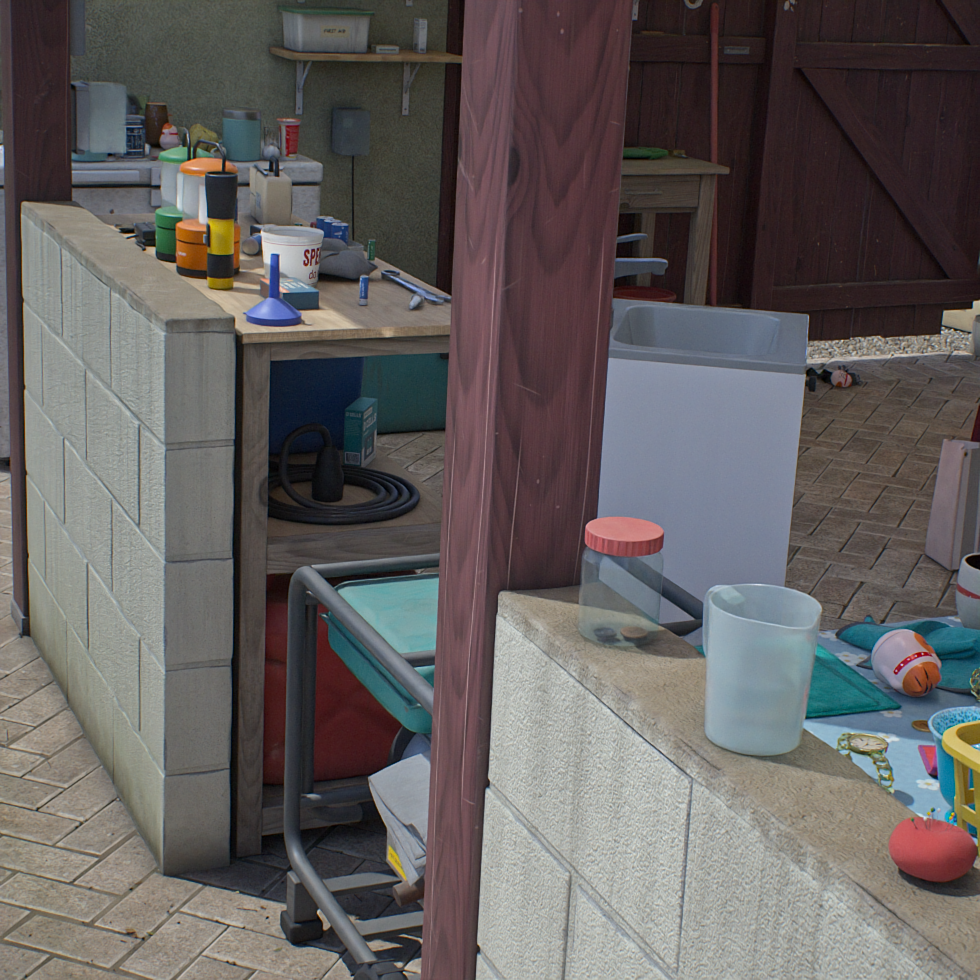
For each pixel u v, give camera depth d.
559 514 1.898
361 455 3.622
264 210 3.981
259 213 4.024
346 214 6.272
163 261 3.593
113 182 5.310
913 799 1.671
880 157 7.130
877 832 1.432
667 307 3.713
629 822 1.666
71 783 3.587
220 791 3.263
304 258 3.380
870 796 1.488
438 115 6.301
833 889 1.384
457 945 2.023
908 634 1.892
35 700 3.931
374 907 3.200
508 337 1.819
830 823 1.442
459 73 6.383
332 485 3.424
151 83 5.897
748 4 6.742
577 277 1.831
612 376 3.350
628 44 1.784
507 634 1.875
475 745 1.940
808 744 1.574
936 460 6.047
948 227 7.416
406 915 2.946
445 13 6.213
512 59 1.744
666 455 3.373
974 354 7.588
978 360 7.491
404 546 3.298
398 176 6.307
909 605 4.754
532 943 1.871
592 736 1.720
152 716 3.256
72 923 3.107
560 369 1.852
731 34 6.749
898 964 1.313
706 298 7.016
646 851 1.641
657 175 6.250
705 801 1.541
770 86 6.771
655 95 6.698
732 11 6.725
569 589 1.904
